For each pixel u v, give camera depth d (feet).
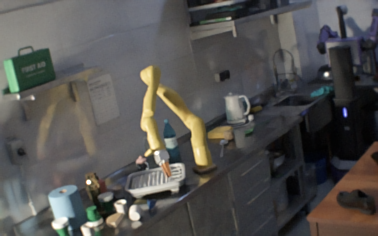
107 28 10.513
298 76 16.169
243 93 14.511
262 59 15.322
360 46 13.512
